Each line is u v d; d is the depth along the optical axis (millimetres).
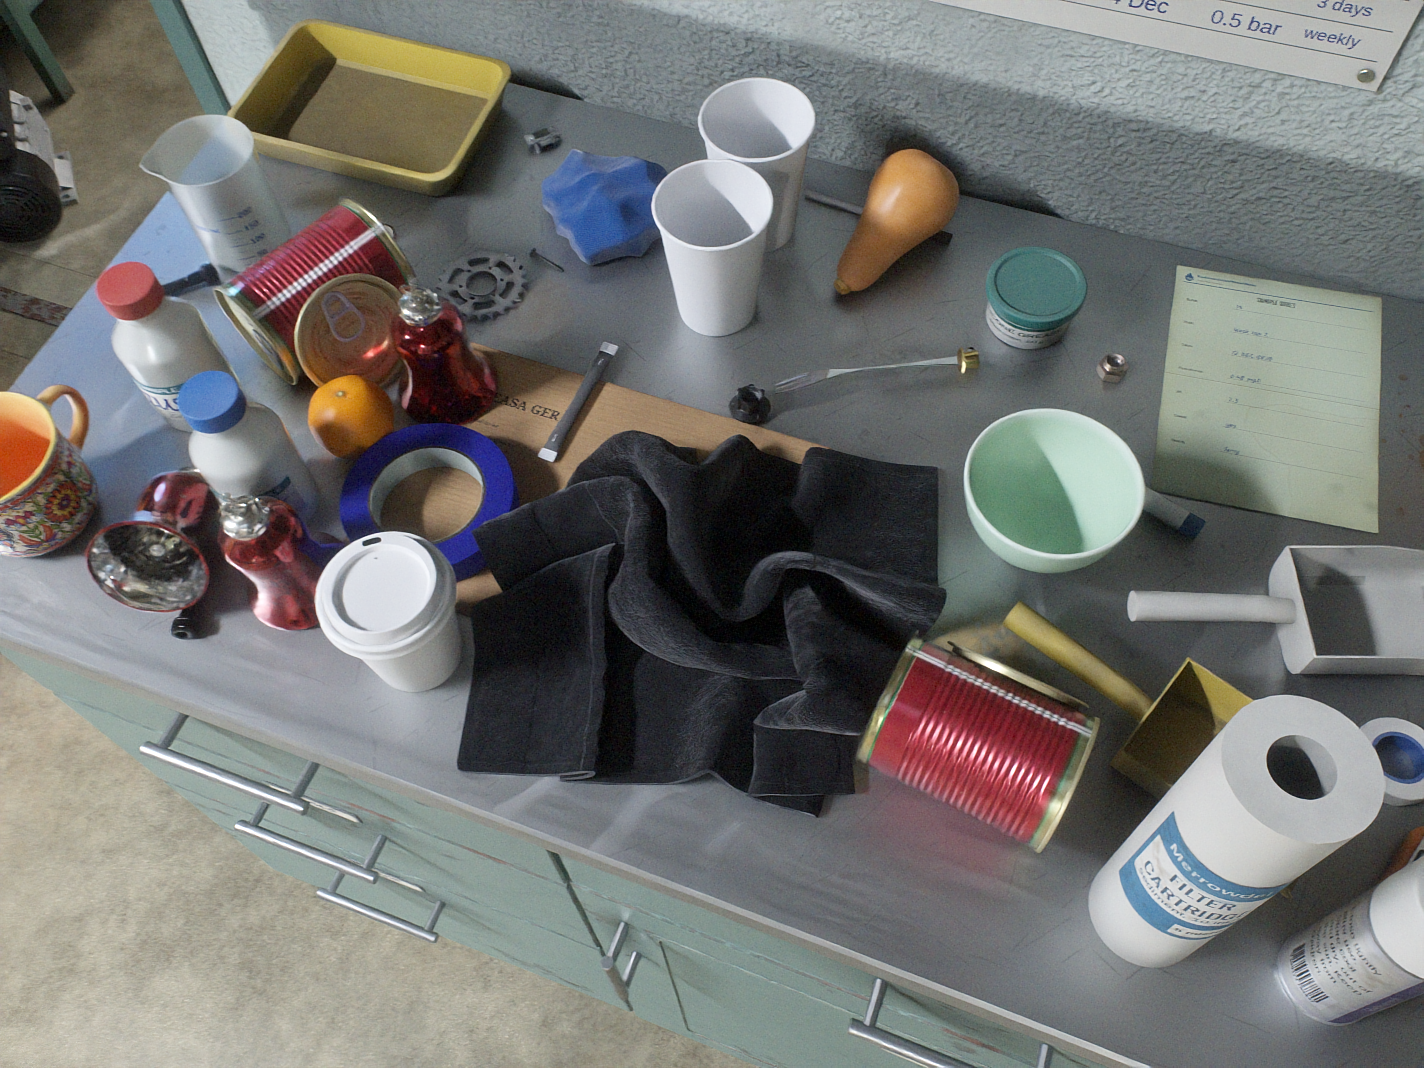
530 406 940
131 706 1001
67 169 2275
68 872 1657
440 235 1033
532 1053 1527
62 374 973
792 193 963
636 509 826
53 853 1670
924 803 784
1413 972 606
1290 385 929
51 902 1638
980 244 1008
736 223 951
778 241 1004
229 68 1269
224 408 790
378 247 926
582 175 994
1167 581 855
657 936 996
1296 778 565
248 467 823
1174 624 839
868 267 965
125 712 1032
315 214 1048
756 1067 1510
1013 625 801
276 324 897
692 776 780
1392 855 760
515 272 1005
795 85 1021
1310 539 867
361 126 1092
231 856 1659
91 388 966
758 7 972
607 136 1083
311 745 817
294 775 999
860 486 887
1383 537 866
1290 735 539
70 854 1668
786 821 781
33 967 1599
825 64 993
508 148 1079
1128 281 984
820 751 790
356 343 937
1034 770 707
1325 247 968
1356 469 892
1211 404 923
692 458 870
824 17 957
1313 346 946
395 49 1106
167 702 849
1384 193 912
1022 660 829
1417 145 872
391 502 902
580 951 1222
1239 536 870
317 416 891
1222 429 912
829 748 791
